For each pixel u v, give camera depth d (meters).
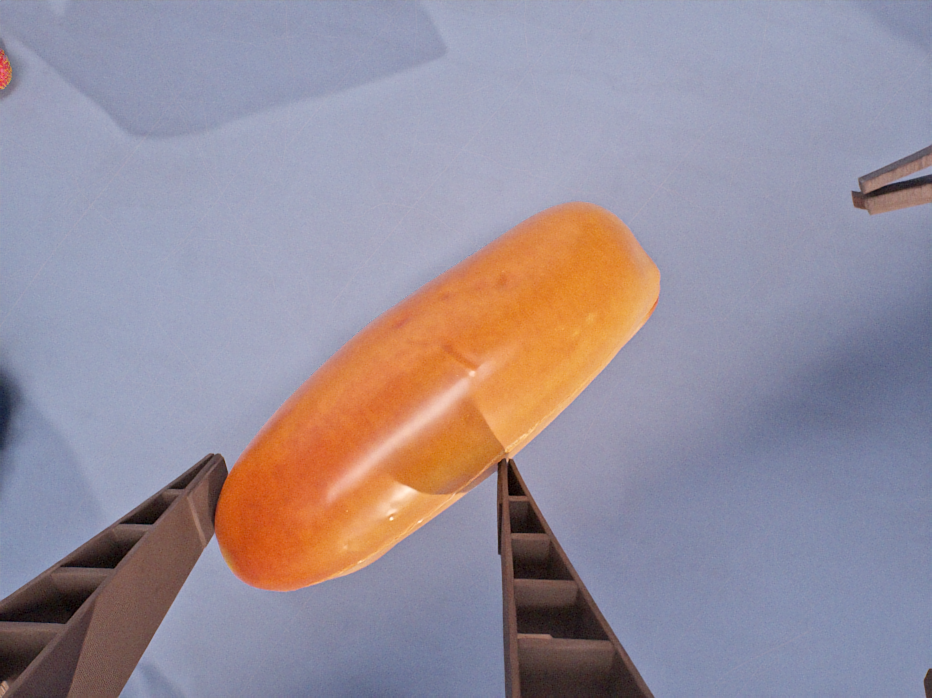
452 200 0.268
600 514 0.281
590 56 0.260
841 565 0.281
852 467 0.276
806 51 0.258
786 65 0.259
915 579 0.281
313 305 0.274
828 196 0.264
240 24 0.262
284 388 0.278
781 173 0.264
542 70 0.261
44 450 0.284
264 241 0.271
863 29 0.257
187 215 0.271
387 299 0.273
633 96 0.262
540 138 0.264
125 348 0.278
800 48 0.258
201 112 0.266
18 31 0.264
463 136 0.265
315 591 0.288
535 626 0.121
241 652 0.292
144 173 0.269
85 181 0.270
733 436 0.276
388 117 0.265
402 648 0.290
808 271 0.268
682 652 0.287
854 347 0.271
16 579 0.291
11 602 0.112
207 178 0.269
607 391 0.275
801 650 0.286
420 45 0.261
